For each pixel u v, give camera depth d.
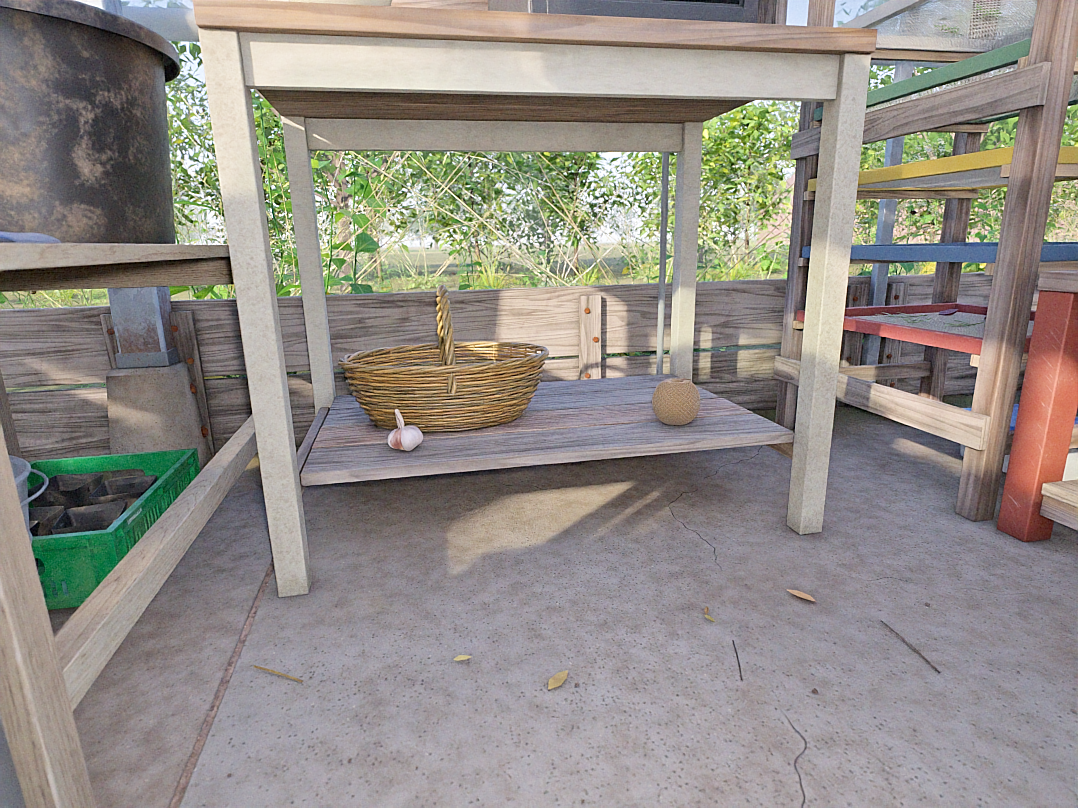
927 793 0.594
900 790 0.598
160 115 1.033
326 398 1.430
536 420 1.213
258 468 1.515
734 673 0.764
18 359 1.490
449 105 1.208
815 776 0.616
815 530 1.118
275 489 0.909
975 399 1.128
